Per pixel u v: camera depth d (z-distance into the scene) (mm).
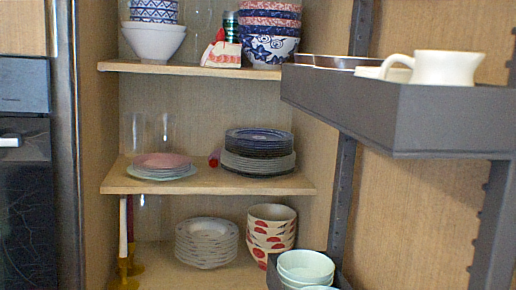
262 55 1167
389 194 760
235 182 1177
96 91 1008
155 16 1042
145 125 1390
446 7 610
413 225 682
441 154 398
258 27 1130
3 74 776
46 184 834
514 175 417
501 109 398
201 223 1388
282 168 1192
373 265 815
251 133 1309
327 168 1095
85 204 923
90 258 988
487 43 528
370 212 832
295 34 1168
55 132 864
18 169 819
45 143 816
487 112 396
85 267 938
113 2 1212
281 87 804
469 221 553
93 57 966
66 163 882
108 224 1222
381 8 805
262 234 1260
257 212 1372
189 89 1386
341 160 841
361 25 784
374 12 831
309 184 1204
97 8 996
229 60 1119
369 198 838
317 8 1212
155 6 1036
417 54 433
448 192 597
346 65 595
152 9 1033
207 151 1444
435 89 381
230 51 1116
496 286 445
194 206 1481
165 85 1371
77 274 940
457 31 585
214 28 1355
